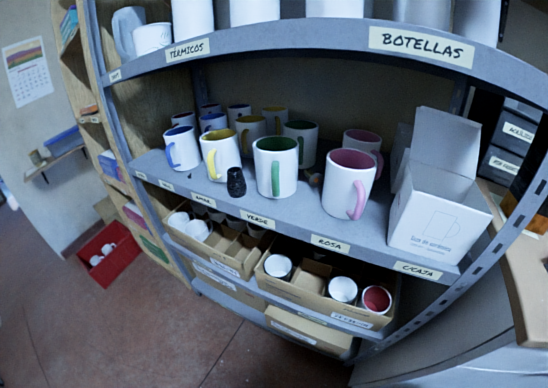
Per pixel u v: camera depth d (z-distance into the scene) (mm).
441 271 237
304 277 607
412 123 484
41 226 924
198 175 457
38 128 775
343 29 144
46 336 623
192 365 731
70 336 689
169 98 658
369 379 489
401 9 146
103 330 783
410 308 473
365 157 320
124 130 539
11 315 601
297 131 409
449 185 264
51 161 806
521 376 125
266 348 823
